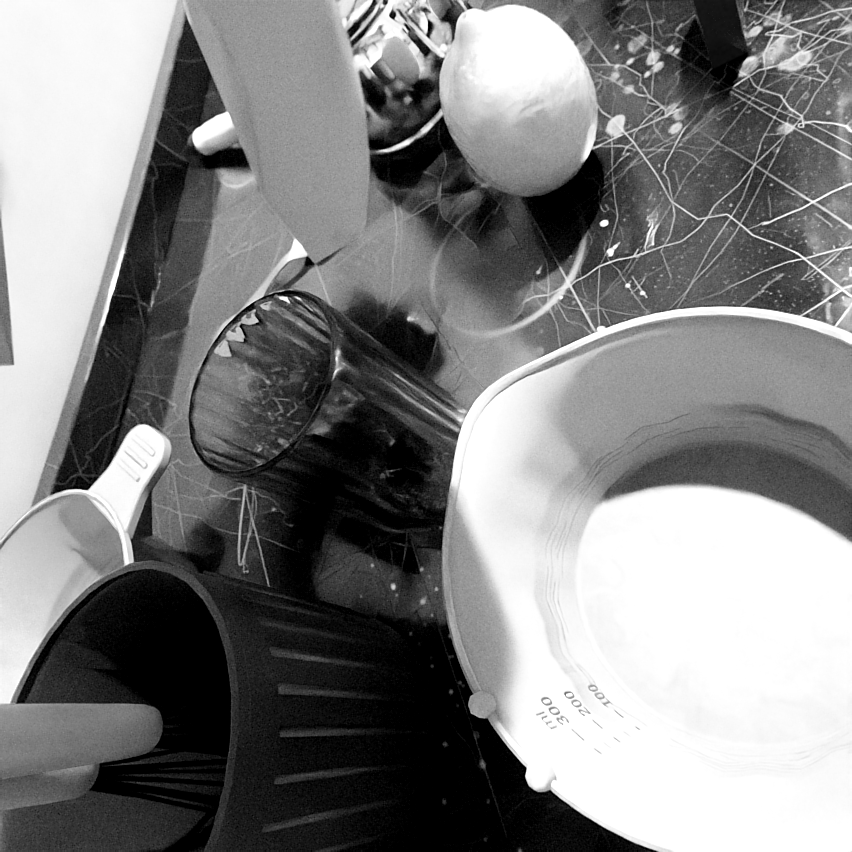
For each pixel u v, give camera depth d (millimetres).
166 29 537
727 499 223
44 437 428
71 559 369
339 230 146
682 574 222
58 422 429
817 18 269
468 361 306
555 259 298
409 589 283
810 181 249
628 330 200
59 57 464
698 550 222
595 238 291
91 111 478
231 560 347
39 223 440
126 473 315
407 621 279
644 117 298
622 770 181
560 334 284
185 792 245
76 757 175
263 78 109
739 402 210
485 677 190
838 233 238
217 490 372
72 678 238
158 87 510
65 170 458
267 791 179
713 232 262
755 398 206
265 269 416
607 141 304
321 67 112
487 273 317
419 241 350
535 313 295
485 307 311
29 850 216
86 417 427
